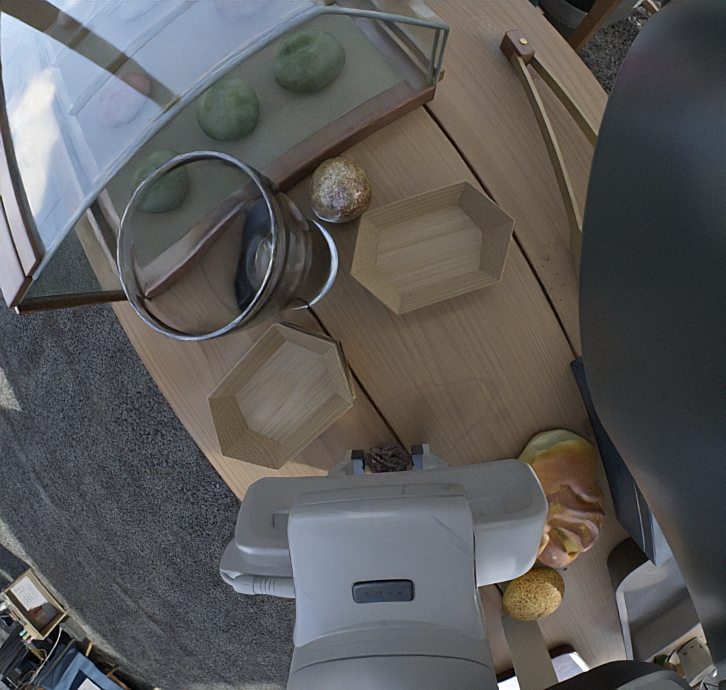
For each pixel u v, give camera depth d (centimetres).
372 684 8.2
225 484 131.8
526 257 25.9
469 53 22.5
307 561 10.7
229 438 26.0
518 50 20.0
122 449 133.8
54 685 122.1
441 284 26.2
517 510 17.6
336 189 21.8
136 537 144.2
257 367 26.1
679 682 5.6
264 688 165.6
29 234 12.0
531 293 26.1
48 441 140.6
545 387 27.4
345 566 10.6
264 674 161.0
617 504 27.4
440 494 11.2
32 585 172.3
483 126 23.8
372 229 25.5
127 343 124.7
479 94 23.3
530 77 20.8
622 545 28.8
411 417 28.9
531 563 17.6
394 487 11.7
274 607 144.1
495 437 28.6
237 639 155.3
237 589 16.5
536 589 28.3
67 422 135.6
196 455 130.0
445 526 10.4
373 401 29.1
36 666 164.1
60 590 173.6
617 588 24.9
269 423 27.2
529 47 19.6
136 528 143.8
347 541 10.6
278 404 26.8
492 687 8.8
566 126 23.0
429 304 25.1
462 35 22.1
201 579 145.3
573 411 27.5
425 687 8.0
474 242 25.7
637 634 32.2
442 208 25.4
